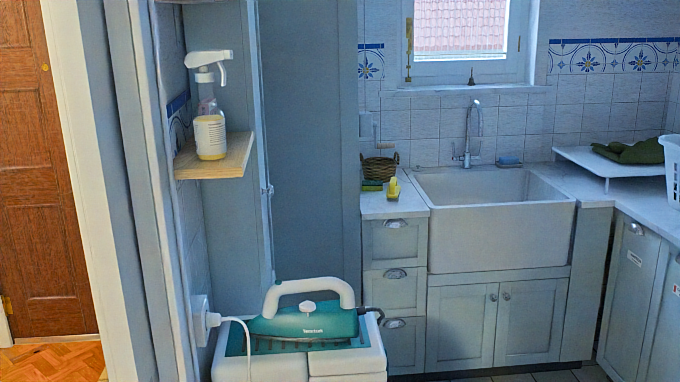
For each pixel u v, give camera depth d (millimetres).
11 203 2736
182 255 1070
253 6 1581
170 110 1097
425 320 2457
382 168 2563
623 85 2803
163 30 1101
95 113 820
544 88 2750
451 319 2455
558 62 2738
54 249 2832
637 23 2718
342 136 2148
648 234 2129
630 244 2265
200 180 1380
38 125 2636
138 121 918
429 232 2322
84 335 2988
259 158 1424
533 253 2373
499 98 2769
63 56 784
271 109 2100
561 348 2546
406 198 2390
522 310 2472
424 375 2608
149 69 920
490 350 2515
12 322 2937
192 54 1031
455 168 2802
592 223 2358
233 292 1483
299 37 2027
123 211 931
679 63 2753
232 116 1337
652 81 2809
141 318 1001
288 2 1986
